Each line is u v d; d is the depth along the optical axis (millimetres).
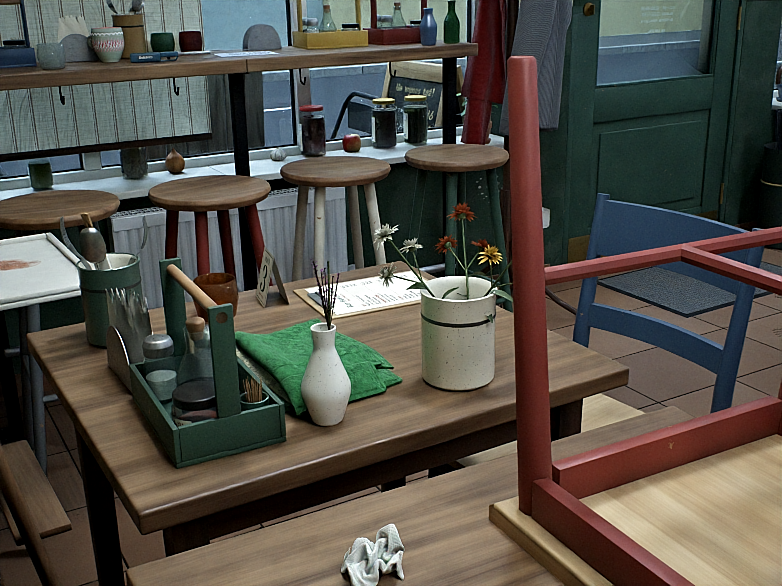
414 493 1001
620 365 1311
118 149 3006
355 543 878
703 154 4321
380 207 3504
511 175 822
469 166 2770
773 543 868
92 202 2386
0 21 2731
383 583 855
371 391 1230
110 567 1576
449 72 3154
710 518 909
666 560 846
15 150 2855
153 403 1117
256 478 1039
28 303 1592
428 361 1245
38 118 2862
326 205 3277
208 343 1212
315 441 1117
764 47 4289
